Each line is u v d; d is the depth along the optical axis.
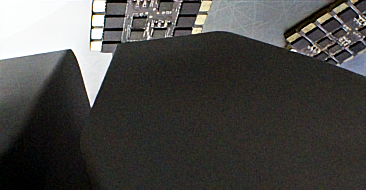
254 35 0.160
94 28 0.139
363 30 0.164
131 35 0.144
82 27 0.141
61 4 0.132
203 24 0.147
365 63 0.189
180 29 0.146
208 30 0.153
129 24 0.141
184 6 0.137
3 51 0.144
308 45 0.167
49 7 0.132
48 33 0.141
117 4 0.131
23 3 0.129
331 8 0.152
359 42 0.170
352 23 0.161
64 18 0.137
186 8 0.138
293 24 0.159
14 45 0.143
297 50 0.169
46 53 0.050
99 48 0.148
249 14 0.150
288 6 0.150
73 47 0.148
